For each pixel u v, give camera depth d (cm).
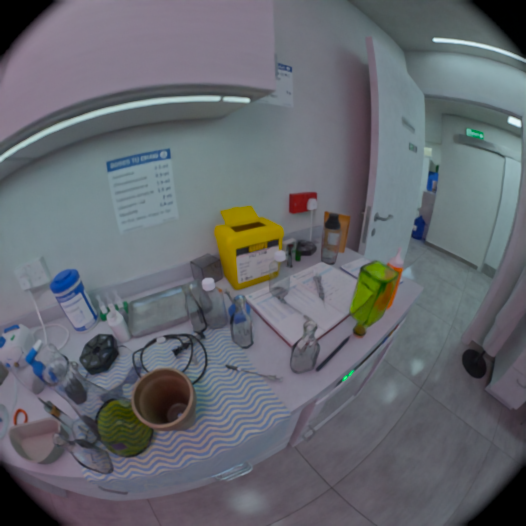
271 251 64.8
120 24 10.6
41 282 39.2
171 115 42.8
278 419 29.9
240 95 34.3
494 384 58.1
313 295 60.0
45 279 40.1
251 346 46.0
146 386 27.3
